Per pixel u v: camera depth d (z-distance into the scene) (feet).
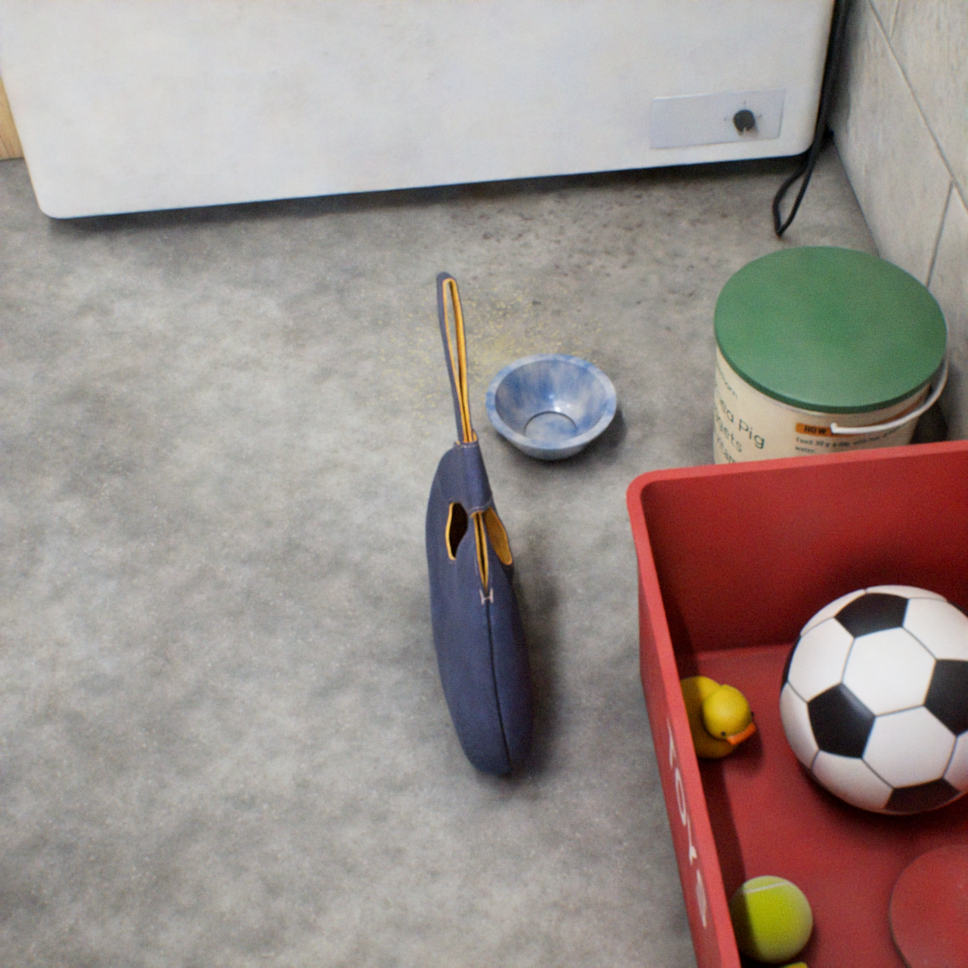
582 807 4.467
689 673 4.735
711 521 4.353
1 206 6.235
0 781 4.552
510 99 5.782
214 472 5.308
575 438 5.133
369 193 6.239
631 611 4.905
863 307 4.870
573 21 5.566
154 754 4.603
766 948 4.010
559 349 5.655
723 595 4.589
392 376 5.584
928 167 5.285
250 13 5.401
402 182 6.009
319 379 5.581
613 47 5.664
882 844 4.356
